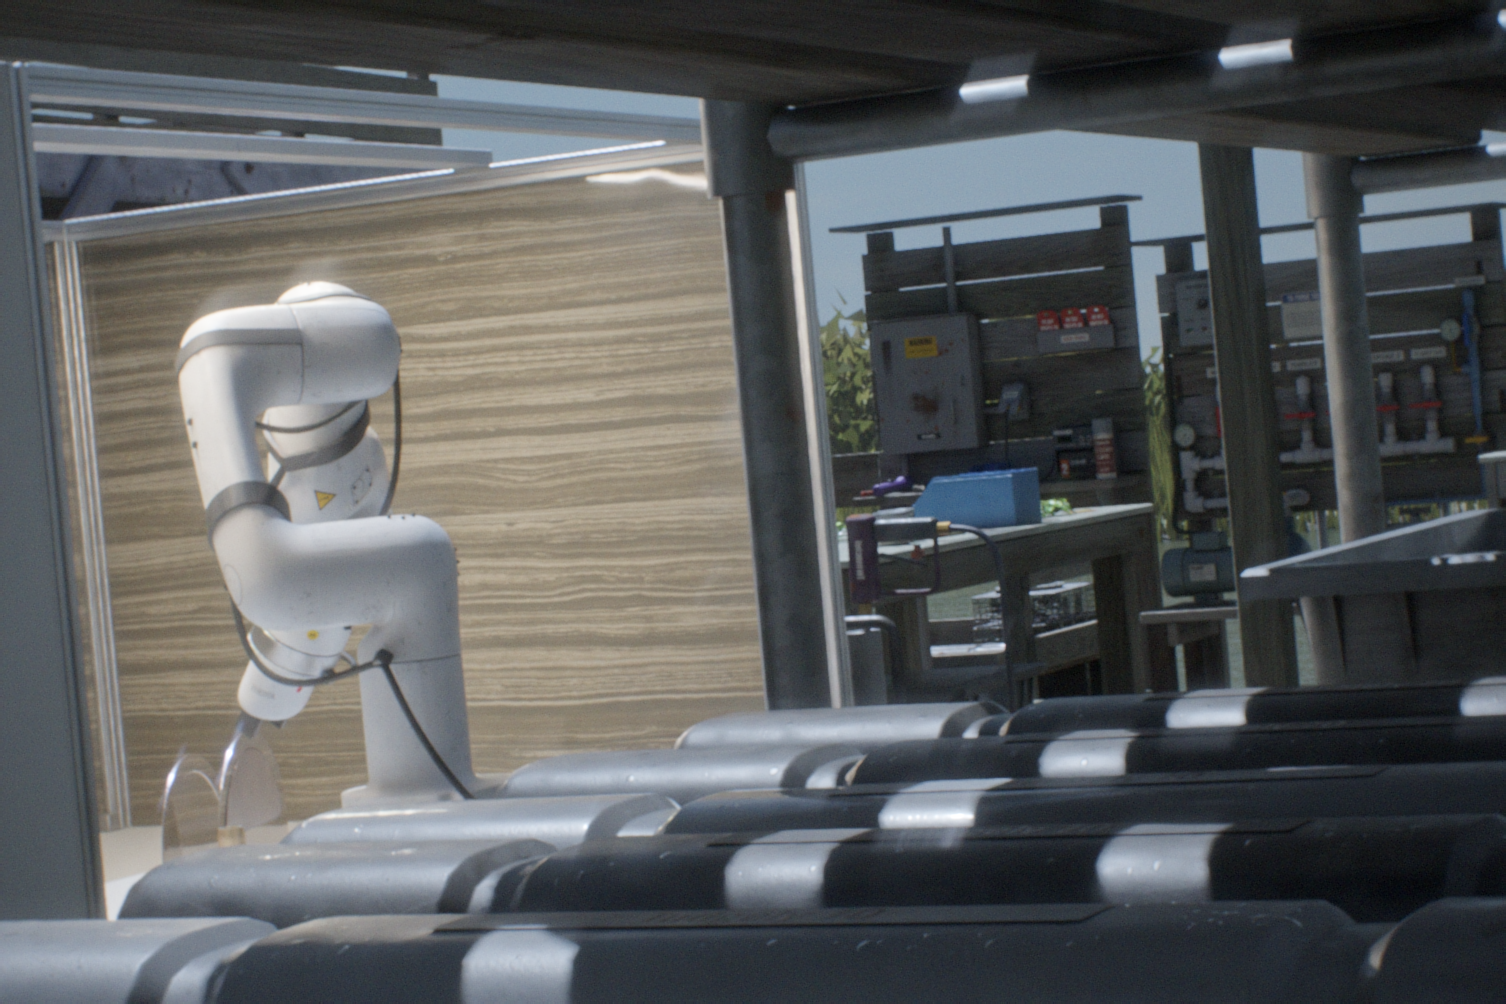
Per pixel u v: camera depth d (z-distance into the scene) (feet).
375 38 4.027
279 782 9.889
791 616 5.422
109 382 11.398
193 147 9.262
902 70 5.134
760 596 5.446
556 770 4.690
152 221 11.219
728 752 4.635
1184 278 37.645
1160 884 3.315
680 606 10.494
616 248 10.514
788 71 4.864
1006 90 5.212
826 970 2.924
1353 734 4.191
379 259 10.897
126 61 49.769
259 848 3.999
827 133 5.345
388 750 8.511
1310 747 4.185
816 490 10.192
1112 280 38.165
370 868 3.797
